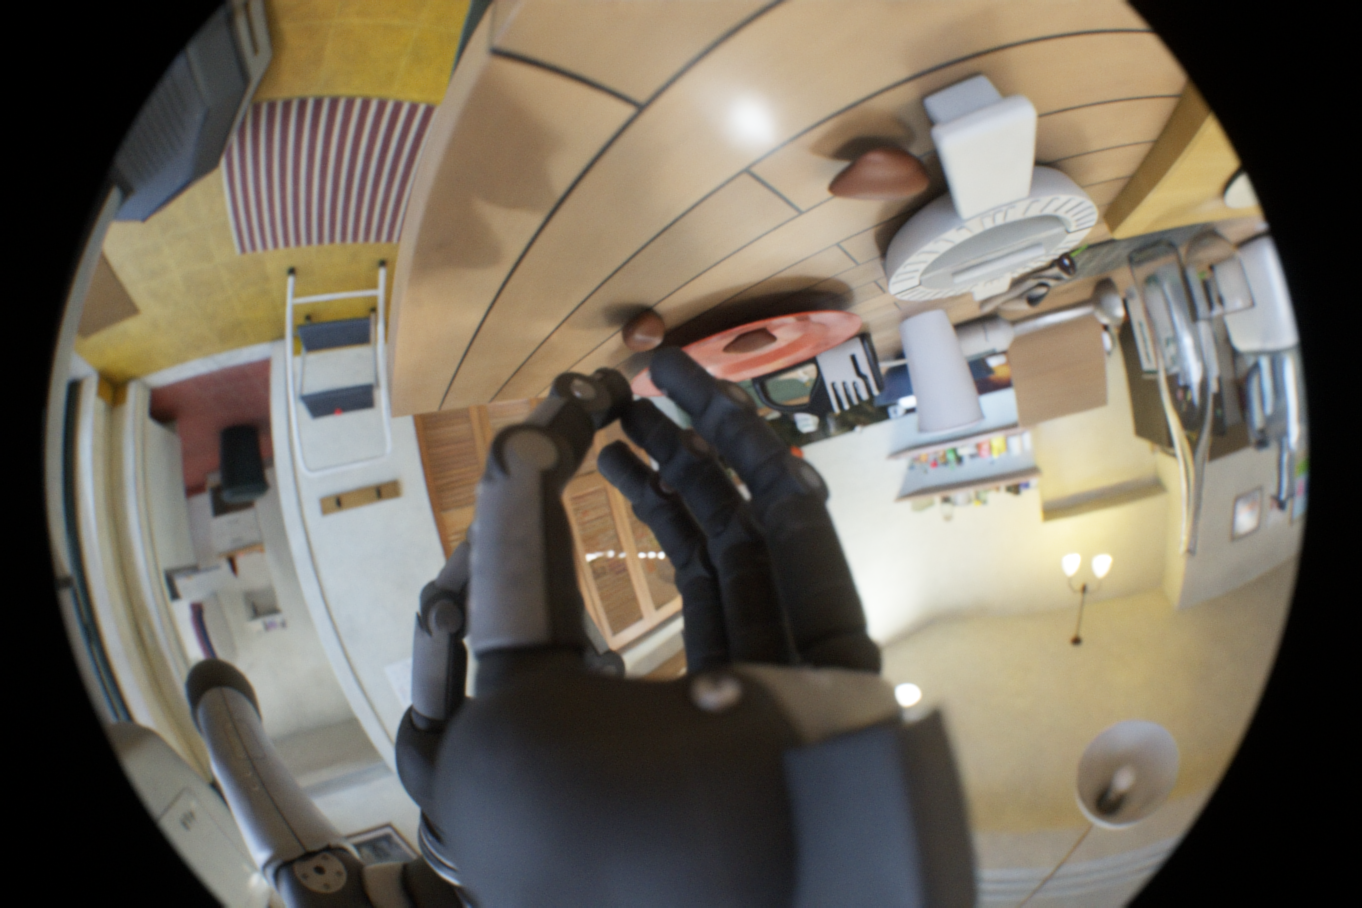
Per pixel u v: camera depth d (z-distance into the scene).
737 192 0.100
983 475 2.235
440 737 0.092
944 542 2.530
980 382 2.134
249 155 0.228
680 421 2.403
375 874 0.052
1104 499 1.553
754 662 0.080
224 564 1.582
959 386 0.312
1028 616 1.931
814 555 0.078
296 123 0.271
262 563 1.958
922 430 0.361
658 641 2.175
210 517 1.535
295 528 0.946
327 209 0.586
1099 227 0.101
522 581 0.059
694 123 0.067
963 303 0.304
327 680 2.155
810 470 0.100
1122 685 0.700
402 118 0.473
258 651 1.641
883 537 2.595
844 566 0.076
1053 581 1.798
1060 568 1.754
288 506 0.937
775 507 0.093
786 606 0.079
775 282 0.186
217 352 0.677
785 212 0.117
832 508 2.569
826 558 0.077
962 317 0.383
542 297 0.138
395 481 1.322
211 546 1.488
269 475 1.956
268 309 0.752
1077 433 1.750
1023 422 0.565
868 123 0.068
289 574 1.951
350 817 0.640
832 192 0.089
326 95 0.269
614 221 0.103
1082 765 0.206
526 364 0.211
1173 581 0.745
